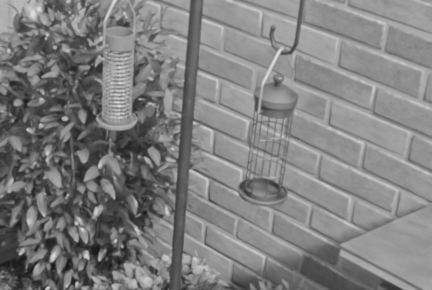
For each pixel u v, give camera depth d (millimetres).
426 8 1582
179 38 2080
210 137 2162
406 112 1728
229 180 2185
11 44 1905
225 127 2109
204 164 2030
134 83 2019
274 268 2216
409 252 1320
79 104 1774
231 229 2267
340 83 1810
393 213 1876
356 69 1765
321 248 2072
